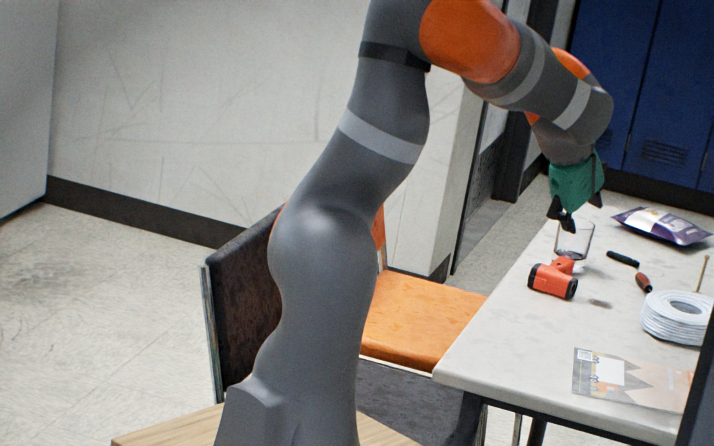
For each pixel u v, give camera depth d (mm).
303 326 2575
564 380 2962
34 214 5300
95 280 4903
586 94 2707
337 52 4911
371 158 2506
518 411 2978
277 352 2631
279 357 2631
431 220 5035
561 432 4504
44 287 4794
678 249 3729
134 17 5057
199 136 5151
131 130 5212
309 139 5047
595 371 3011
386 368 3539
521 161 6153
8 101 4932
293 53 4952
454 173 5050
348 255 2538
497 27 2432
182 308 4826
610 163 6494
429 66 2537
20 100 5004
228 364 3146
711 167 6383
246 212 5208
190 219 5272
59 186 5364
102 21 5093
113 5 5061
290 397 2650
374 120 2489
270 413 2621
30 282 4810
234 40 4991
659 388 2990
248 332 3221
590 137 2778
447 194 5038
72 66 5184
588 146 2862
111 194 5320
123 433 4077
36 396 4175
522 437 4435
